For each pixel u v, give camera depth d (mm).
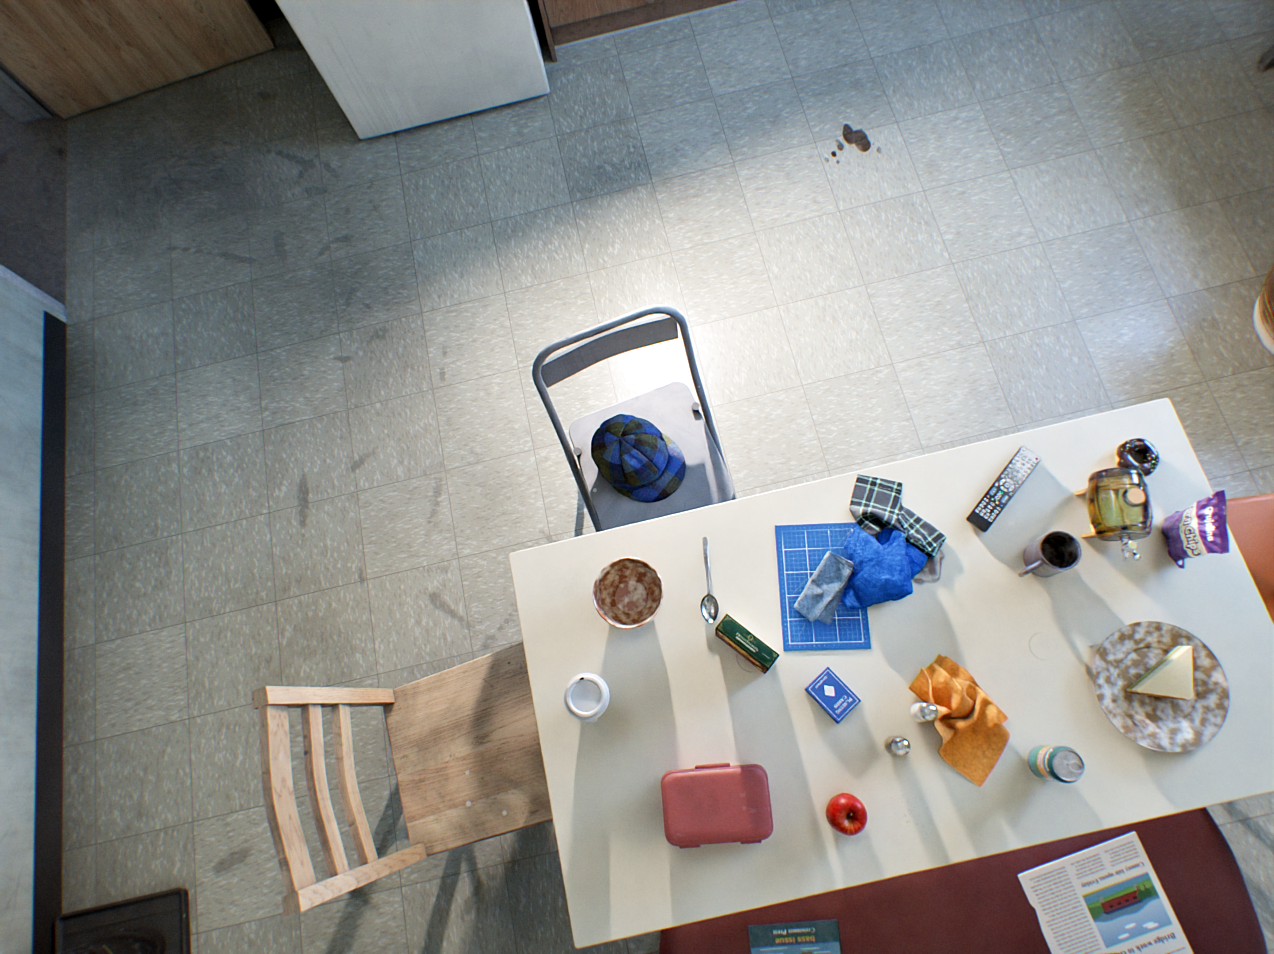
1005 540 1677
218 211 3032
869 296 2685
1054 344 2576
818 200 2811
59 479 2727
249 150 3105
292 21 2507
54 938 2291
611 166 2932
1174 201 2687
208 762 2425
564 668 1681
